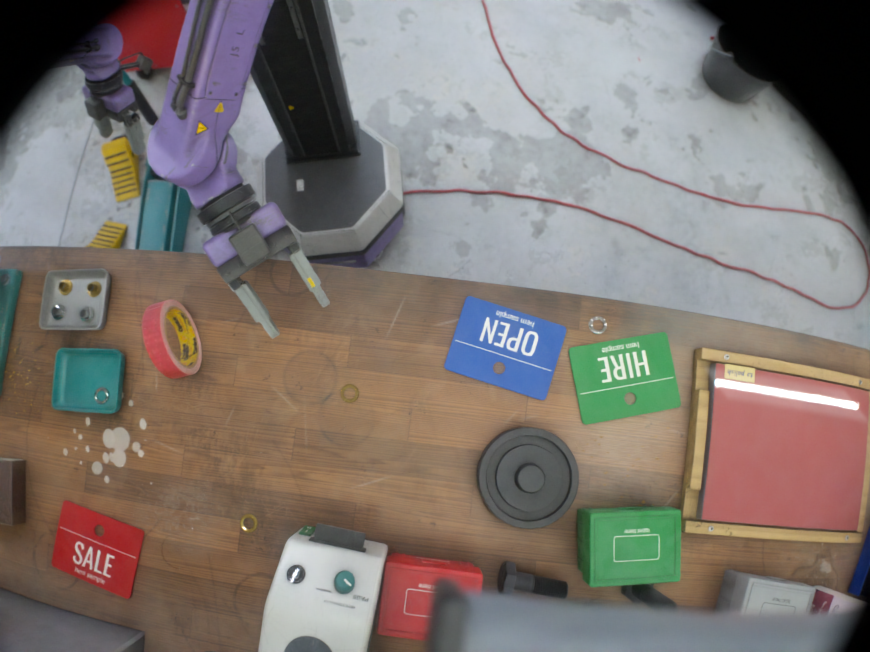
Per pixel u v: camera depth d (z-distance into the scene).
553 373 0.598
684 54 1.600
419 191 1.586
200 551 0.601
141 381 0.615
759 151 1.571
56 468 0.612
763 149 1.571
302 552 0.512
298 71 0.986
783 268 1.545
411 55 1.624
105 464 0.610
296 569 0.496
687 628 0.107
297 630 0.471
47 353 0.622
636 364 0.595
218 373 0.612
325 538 0.536
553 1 1.625
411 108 1.612
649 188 1.573
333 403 0.606
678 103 1.589
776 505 0.560
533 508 0.571
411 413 0.603
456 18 1.630
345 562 0.510
